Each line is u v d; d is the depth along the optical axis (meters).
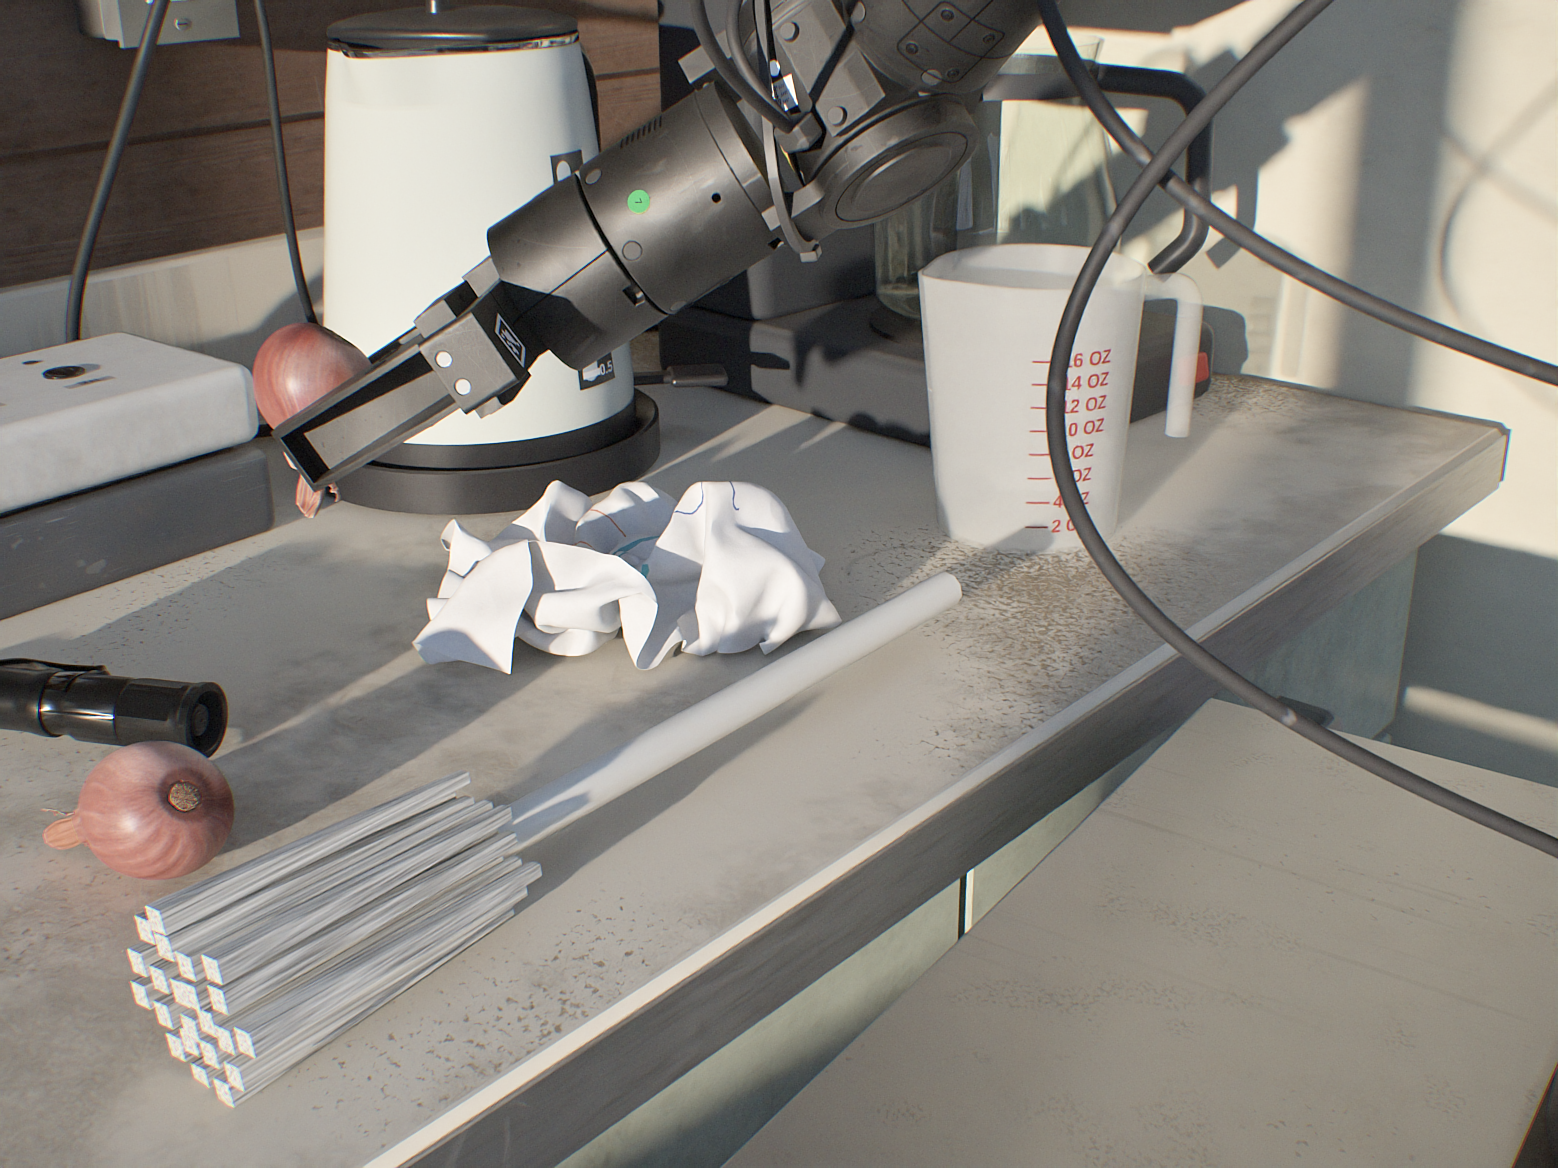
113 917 0.505
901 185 0.559
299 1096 0.430
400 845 0.466
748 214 0.549
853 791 0.570
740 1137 0.579
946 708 0.625
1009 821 0.599
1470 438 0.909
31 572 0.709
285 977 0.425
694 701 0.632
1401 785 0.381
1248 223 1.011
